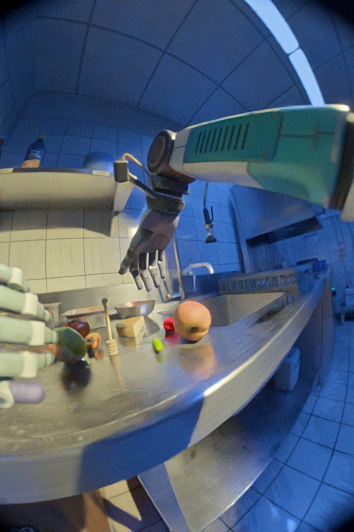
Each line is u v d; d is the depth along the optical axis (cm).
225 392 12.5
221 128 9.9
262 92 80.8
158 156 17.1
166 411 9.7
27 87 40.6
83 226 71.9
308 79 48.0
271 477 26.3
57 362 20.9
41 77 43.0
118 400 12.7
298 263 180.0
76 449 5.4
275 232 154.8
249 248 130.3
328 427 36.1
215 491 21.4
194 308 26.4
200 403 10.8
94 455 5.7
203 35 37.2
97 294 69.2
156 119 114.0
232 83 77.2
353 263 134.0
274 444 33.8
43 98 57.1
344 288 146.9
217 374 13.9
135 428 8.0
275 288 63.8
